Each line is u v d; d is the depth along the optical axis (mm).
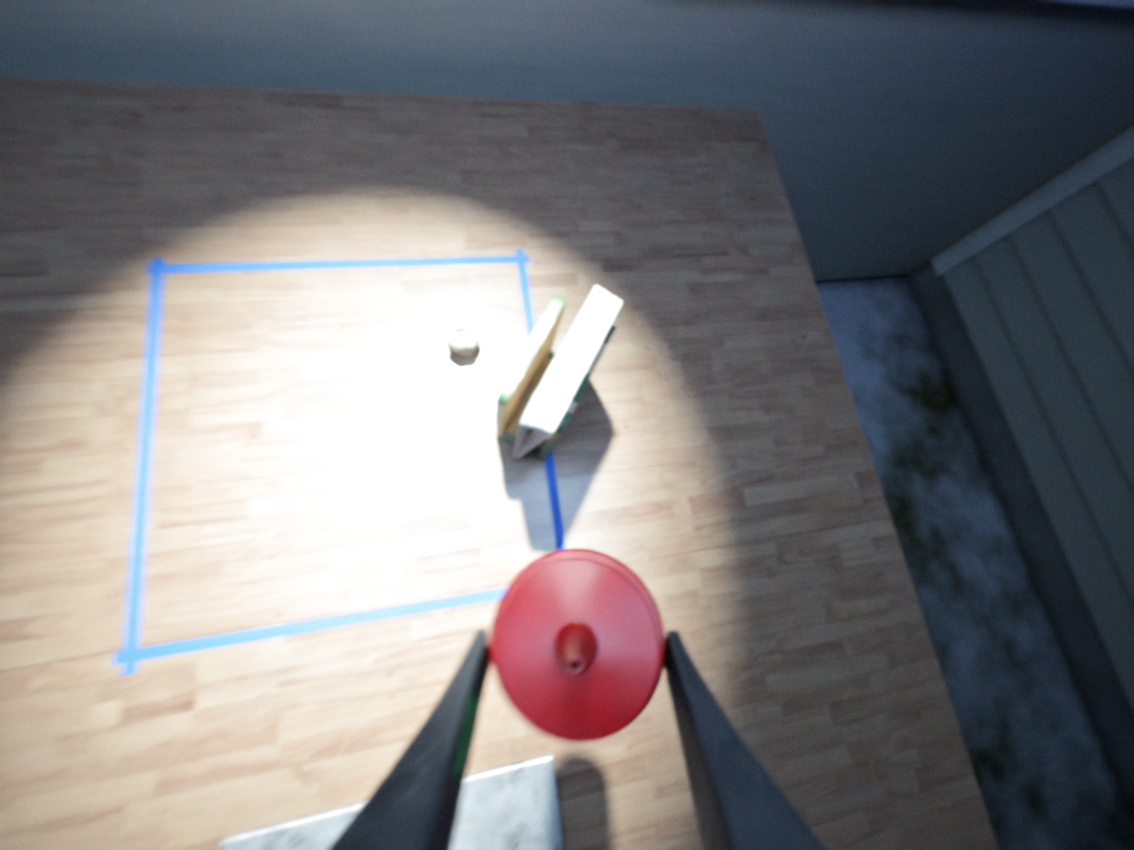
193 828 419
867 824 517
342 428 539
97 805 412
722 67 823
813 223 1362
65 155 572
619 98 846
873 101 959
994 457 1629
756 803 84
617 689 113
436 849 84
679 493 587
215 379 529
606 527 559
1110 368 1301
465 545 526
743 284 697
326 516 510
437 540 522
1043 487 1492
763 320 684
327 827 428
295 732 451
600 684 114
